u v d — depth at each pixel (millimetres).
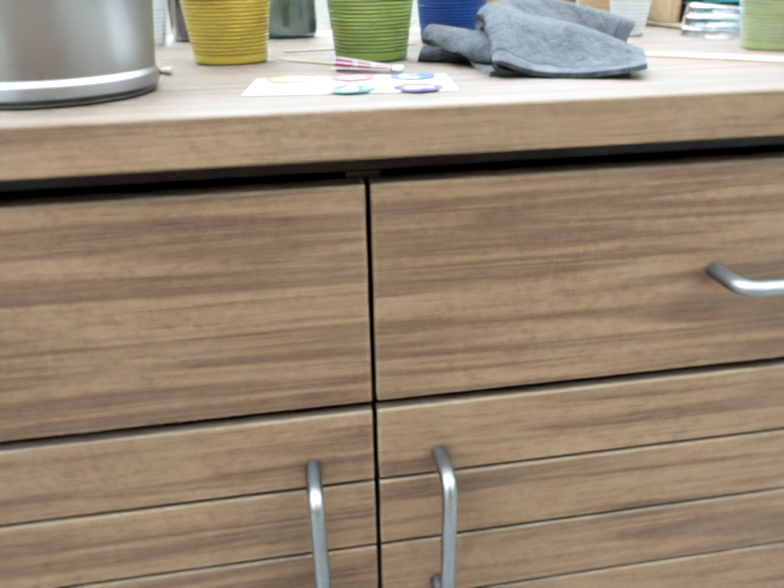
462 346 476
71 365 434
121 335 431
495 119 400
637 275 475
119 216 400
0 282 405
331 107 387
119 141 370
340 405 497
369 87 439
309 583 544
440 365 479
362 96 419
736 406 541
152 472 477
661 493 567
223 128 376
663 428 538
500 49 474
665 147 458
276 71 533
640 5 722
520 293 466
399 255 439
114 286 417
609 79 465
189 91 449
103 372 439
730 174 455
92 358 434
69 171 373
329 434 488
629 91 419
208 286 427
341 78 478
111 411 452
